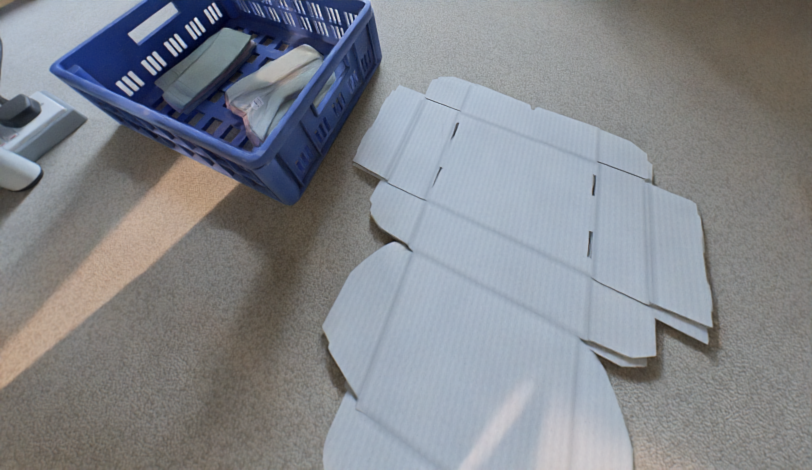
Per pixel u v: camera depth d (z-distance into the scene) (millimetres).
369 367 382
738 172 529
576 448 338
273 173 430
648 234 466
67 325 422
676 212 484
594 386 367
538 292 425
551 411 355
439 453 338
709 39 723
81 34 788
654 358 387
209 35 749
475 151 555
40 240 489
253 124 553
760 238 466
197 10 708
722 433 347
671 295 419
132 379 387
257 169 406
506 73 675
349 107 604
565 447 339
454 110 610
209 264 463
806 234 468
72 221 506
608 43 723
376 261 455
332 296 435
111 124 619
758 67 668
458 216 488
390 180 527
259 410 367
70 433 360
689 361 385
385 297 426
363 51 616
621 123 592
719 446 342
